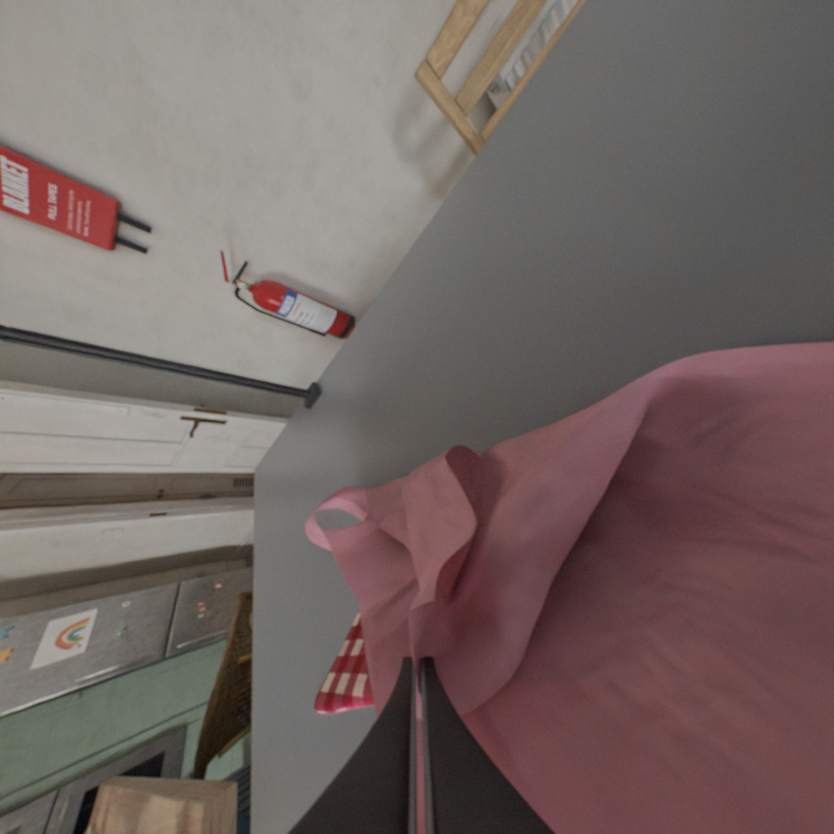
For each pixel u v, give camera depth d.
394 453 0.318
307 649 0.336
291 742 0.308
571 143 0.253
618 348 0.176
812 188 0.133
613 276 0.191
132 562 2.319
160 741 1.581
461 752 0.054
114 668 1.662
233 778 1.026
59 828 1.241
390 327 0.413
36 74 0.562
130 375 1.102
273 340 1.205
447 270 0.344
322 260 1.025
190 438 1.201
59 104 0.597
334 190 0.878
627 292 0.182
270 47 0.635
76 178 0.681
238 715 0.906
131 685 1.713
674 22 0.211
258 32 0.614
